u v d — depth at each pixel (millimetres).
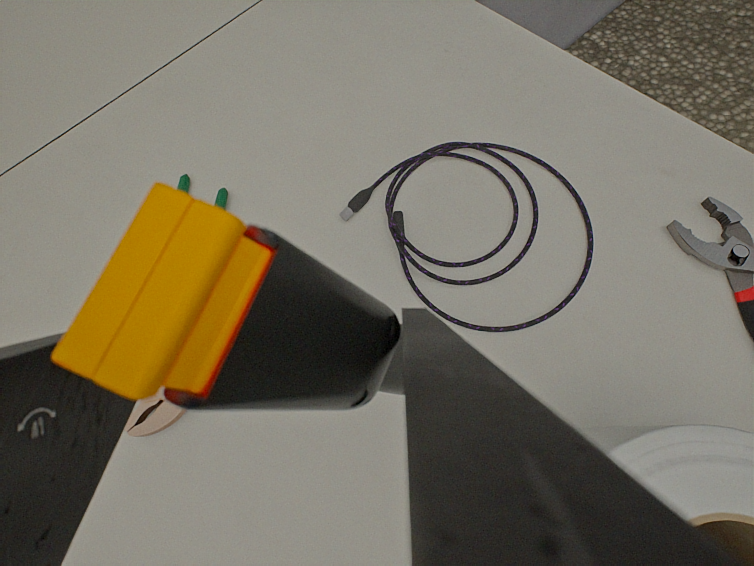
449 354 58
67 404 78
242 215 377
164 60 462
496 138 378
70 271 374
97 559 282
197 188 394
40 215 403
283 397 66
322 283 67
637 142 359
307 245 357
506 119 384
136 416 300
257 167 396
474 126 386
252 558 272
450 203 357
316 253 353
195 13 451
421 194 364
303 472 288
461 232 345
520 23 1221
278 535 275
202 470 296
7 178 426
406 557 262
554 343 302
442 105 399
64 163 426
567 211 342
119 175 411
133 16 414
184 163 408
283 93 429
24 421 69
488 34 428
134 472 301
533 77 400
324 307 69
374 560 264
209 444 302
